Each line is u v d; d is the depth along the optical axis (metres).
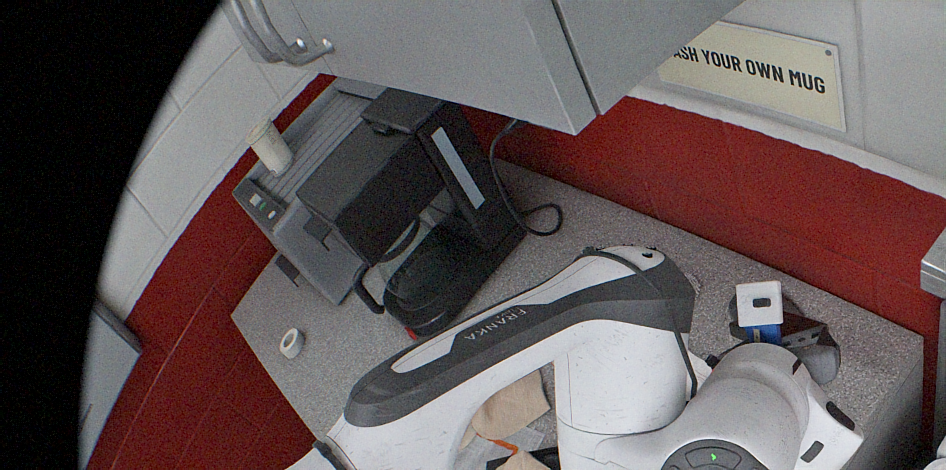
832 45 0.574
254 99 0.917
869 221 0.788
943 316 0.824
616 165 0.978
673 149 0.865
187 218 0.891
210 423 1.165
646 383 0.452
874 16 0.525
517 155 1.124
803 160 0.753
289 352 1.006
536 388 0.933
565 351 0.402
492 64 0.310
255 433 1.323
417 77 0.366
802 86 0.641
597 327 0.413
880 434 0.967
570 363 0.440
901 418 1.025
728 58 0.653
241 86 0.864
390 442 0.303
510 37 0.280
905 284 0.858
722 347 0.943
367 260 0.788
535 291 0.405
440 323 0.980
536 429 0.911
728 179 0.863
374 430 0.300
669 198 0.984
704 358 0.938
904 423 1.054
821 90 0.634
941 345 0.881
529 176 1.135
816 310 0.958
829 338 0.693
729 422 0.438
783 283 0.981
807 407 0.549
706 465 0.432
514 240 1.040
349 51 0.381
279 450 1.423
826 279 0.949
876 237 0.808
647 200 1.023
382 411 0.302
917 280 0.837
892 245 0.804
